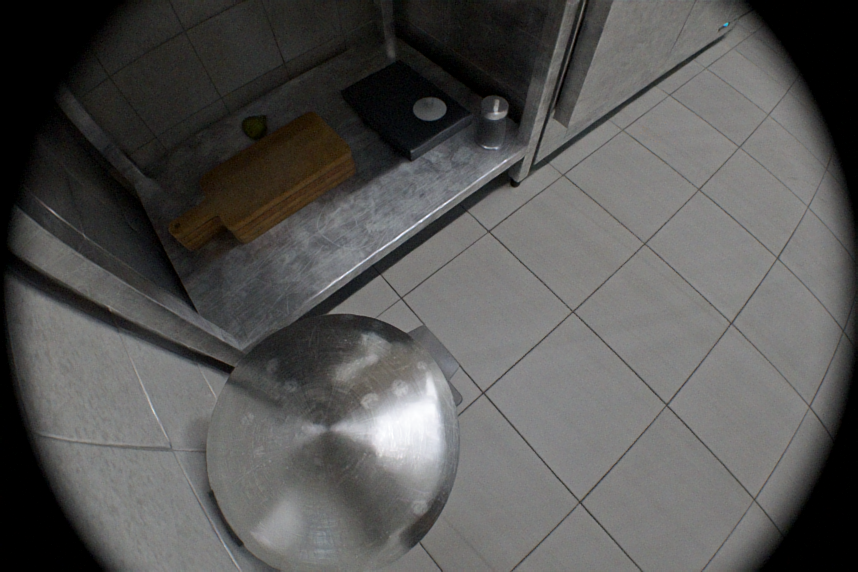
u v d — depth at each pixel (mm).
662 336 880
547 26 640
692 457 768
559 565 696
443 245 989
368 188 855
